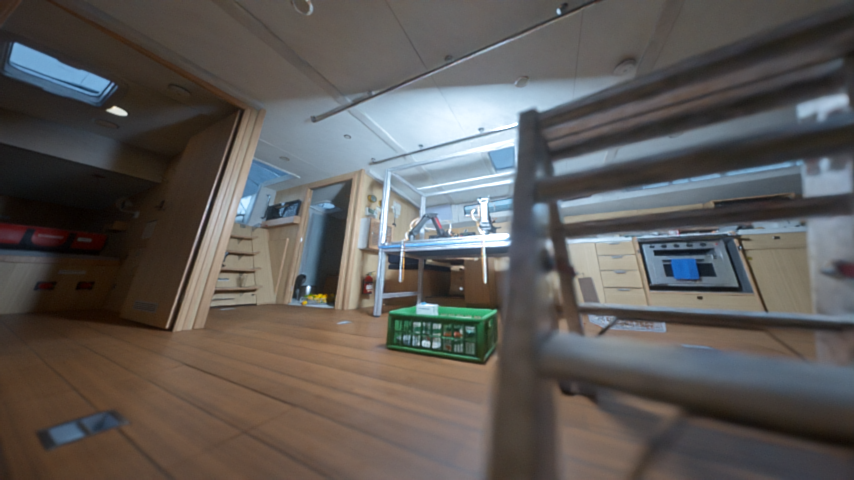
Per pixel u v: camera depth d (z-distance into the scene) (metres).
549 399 0.185
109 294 2.081
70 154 1.903
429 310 1.120
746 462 0.365
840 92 0.322
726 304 1.739
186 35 1.194
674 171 0.237
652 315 0.503
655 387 0.134
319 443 0.395
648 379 0.137
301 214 2.911
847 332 0.370
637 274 2.050
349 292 2.256
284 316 1.745
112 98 1.581
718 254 1.862
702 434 0.432
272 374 0.678
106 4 1.049
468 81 1.484
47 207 2.989
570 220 2.854
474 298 2.319
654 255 2.090
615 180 0.263
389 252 1.972
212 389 0.582
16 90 1.524
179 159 2.279
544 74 1.431
